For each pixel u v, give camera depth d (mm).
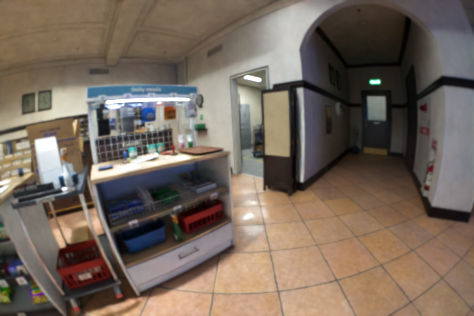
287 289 946
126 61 3861
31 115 2269
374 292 694
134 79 4145
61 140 847
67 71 2783
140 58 4054
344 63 4543
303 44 2218
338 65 3985
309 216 1873
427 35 956
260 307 827
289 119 2282
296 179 2546
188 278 1094
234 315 778
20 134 2085
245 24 2805
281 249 1387
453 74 742
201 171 1629
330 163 3621
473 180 678
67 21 1461
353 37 2813
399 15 1456
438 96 1095
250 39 2811
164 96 1291
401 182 2310
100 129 915
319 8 1782
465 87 641
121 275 1018
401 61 3102
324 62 3061
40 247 596
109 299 756
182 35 3241
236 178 3470
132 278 833
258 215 2025
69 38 1936
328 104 3265
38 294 390
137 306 768
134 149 1163
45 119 2582
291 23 2175
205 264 1256
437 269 538
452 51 649
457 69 674
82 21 1671
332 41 3248
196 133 4624
